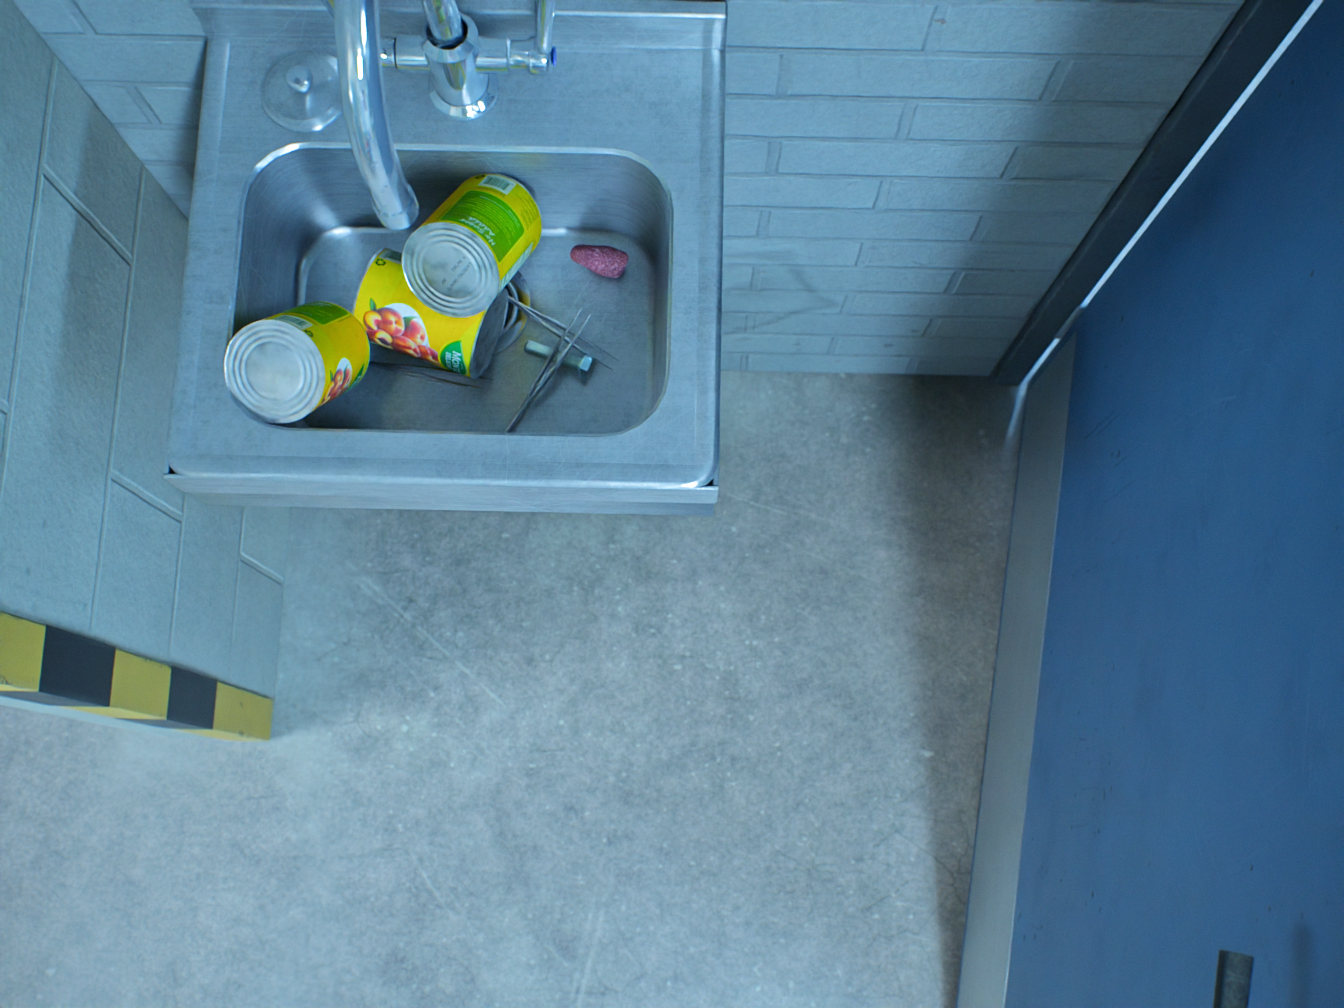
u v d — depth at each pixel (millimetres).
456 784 1840
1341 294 934
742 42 1145
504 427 1187
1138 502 1323
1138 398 1379
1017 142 1299
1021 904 1521
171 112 1279
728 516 1917
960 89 1209
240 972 1790
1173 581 1185
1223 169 1226
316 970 1791
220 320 1077
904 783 1841
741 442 1939
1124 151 1312
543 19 1009
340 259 1218
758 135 1297
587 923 1803
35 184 1152
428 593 1894
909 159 1336
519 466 1052
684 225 1095
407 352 1158
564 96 1118
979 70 1179
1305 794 869
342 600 1892
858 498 1923
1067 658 1492
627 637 1882
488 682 1869
